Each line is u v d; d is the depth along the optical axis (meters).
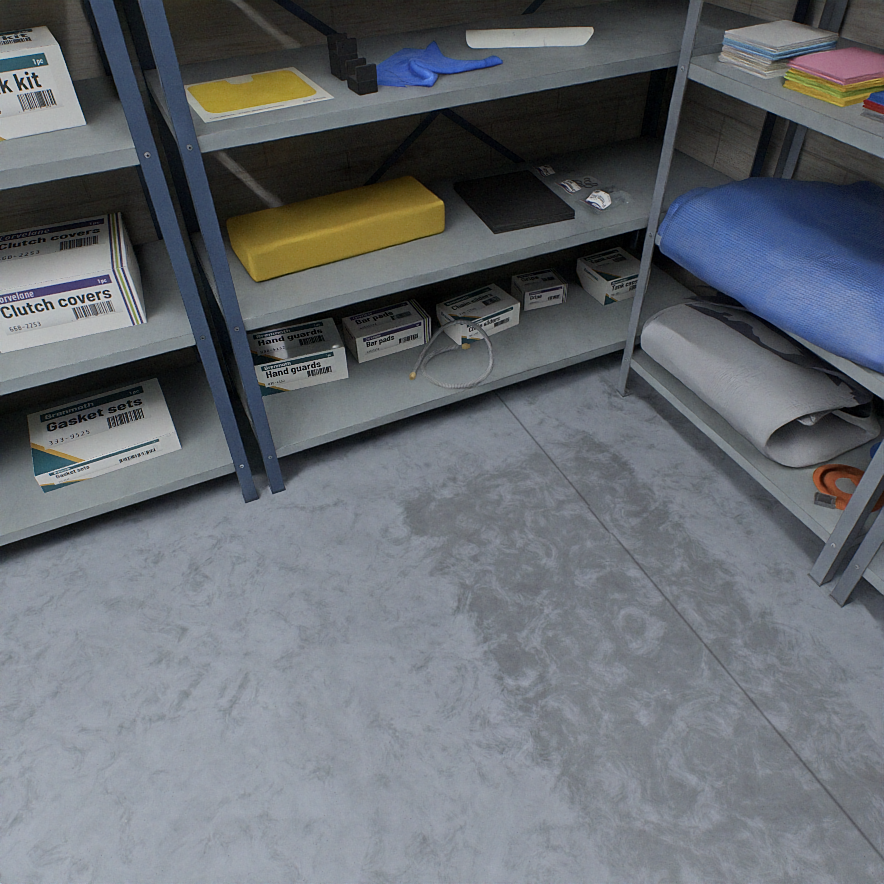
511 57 1.625
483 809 1.340
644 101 2.268
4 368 1.475
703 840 1.292
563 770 1.389
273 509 1.907
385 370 2.095
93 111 1.427
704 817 1.320
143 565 1.781
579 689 1.511
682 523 1.835
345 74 1.523
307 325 2.082
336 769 1.401
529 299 2.283
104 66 1.590
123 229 1.636
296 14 1.692
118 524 1.882
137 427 1.846
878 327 1.356
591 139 2.273
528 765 1.398
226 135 1.333
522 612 1.653
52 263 1.509
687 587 1.692
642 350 2.135
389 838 1.308
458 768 1.397
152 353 1.543
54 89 1.313
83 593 1.724
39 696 1.531
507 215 1.879
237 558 1.789
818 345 1.429
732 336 1.809
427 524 1.855
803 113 1.349
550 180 2.085
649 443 2.056
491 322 2.180
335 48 1.529
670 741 1.425
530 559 1.764
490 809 1.340
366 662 1.570
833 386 1.678
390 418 1.963
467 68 1.548
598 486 1.938
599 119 2.239
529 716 1.470
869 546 1.513
